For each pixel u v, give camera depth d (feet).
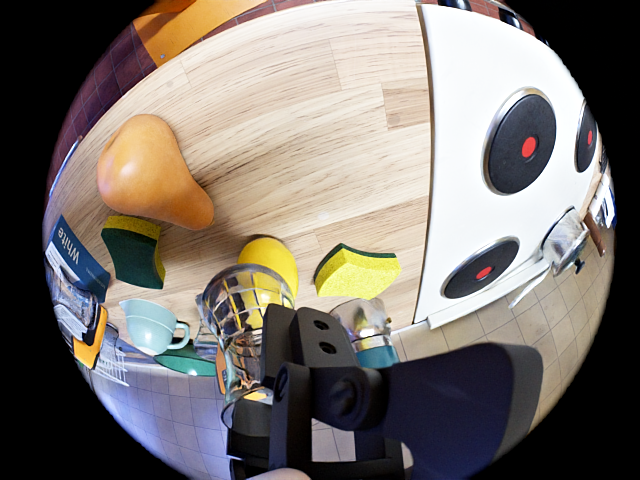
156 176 0.397
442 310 1.705
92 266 0.677
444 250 1.094
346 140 0.627
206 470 1.057
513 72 0.484
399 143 0.658
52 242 0.393
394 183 0.761
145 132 0.354
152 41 1.841
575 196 1.093
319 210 0.785
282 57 0.441
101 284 0.713
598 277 1.265
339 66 0.479
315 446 1.310
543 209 1.072
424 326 1.788
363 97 0.546
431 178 0.794
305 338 0.221
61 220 0.482
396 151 0.677
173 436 1.326
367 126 0.607
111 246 0.582
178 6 1.390
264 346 0.221
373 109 0.573
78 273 0.564
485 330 1.603
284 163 0.643
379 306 1.258
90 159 0.437
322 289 0.949
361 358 1.063
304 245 0.889
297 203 0.748
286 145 0.606
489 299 1.636
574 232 1.058
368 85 0.524
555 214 1.166
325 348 0.225
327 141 0.620
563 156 0.782
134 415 1.409
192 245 0.783
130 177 0.345
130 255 0.631
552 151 0.714
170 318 1.058
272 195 0.709
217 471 1.079
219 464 1.156
